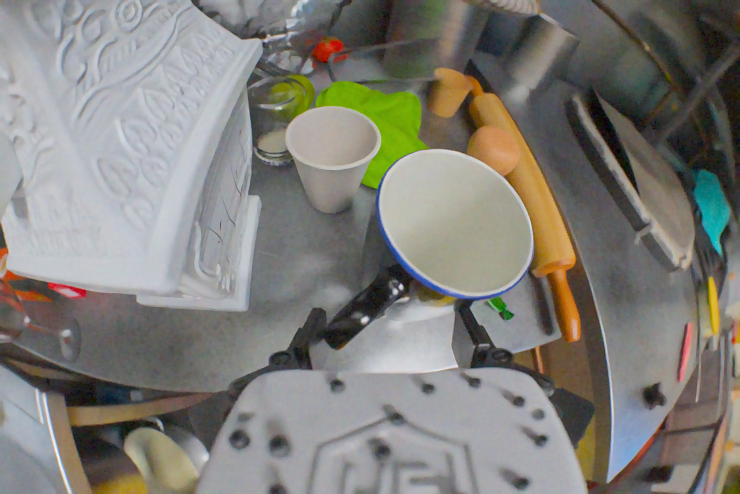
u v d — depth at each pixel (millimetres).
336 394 71
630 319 240
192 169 80
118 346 178
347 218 276
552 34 295
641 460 535
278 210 266
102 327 179
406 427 59
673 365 228
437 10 261
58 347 145
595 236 279
